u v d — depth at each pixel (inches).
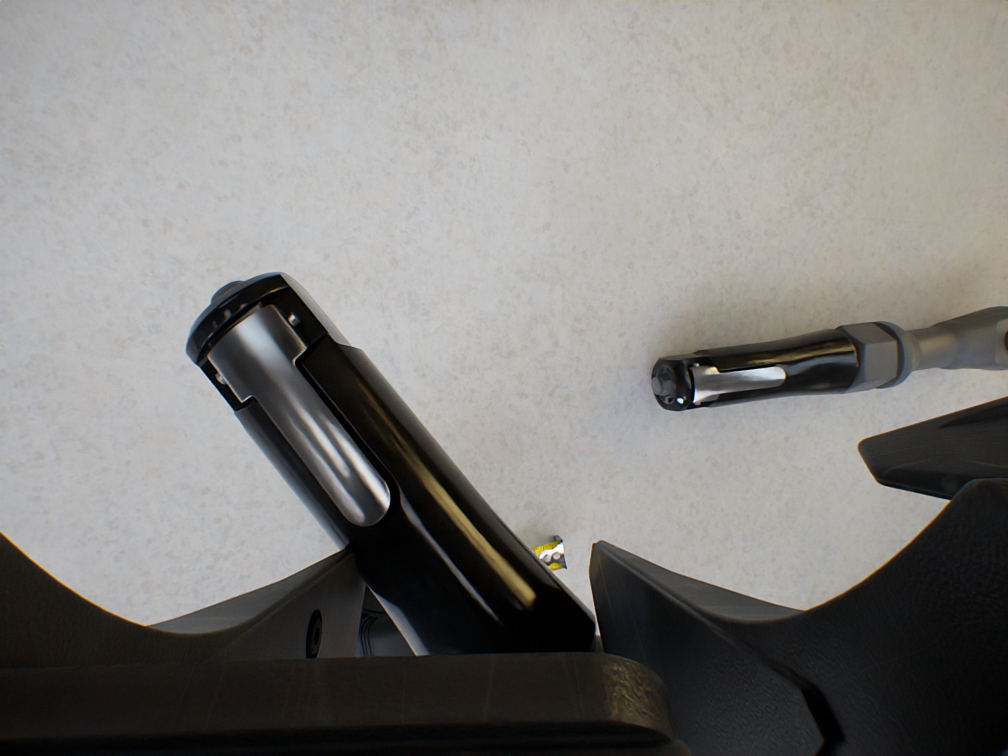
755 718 2.72
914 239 15.98
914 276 16.14
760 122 14.27
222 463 11.92
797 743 2.39
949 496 3.96
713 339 14.68
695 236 14.18
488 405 13.30
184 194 11.14
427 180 12.31
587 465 14.17
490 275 12.93
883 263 15.80
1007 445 3.96
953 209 16.20
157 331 11.31
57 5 10.28
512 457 13.62
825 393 14.45
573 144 13.07
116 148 10.76
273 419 5.31
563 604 5.49
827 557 16.56
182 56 10.86
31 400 10.90
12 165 10.38
